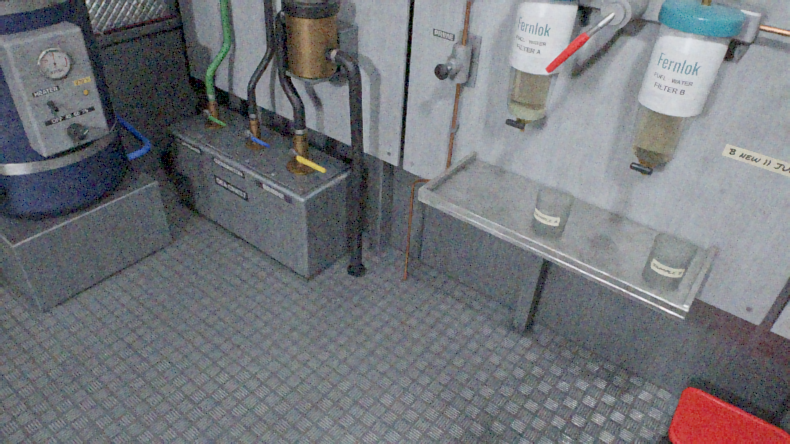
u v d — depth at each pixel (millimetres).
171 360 1450
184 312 1587
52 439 1257
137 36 1871
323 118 1694
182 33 2038
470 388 1429
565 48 951
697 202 1118
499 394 1418
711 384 1365
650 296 1010
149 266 1734
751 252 1097
